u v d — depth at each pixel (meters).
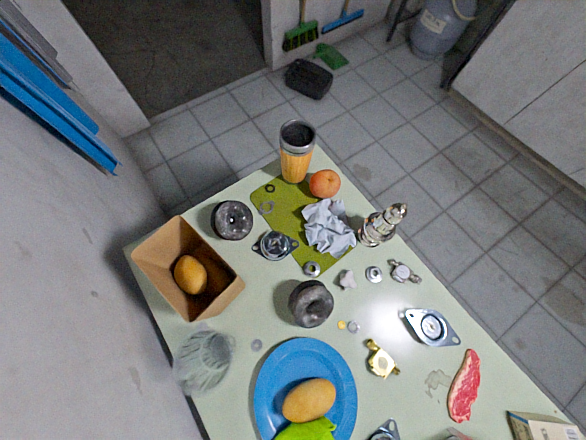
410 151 1.667
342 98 1.819
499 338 1.258
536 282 1.373
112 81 1.320
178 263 0.522
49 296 0.363
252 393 0.497
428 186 1.571
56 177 0.574
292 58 1.909
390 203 1.513
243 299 0.563
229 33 2.026
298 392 0.464
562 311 1.324
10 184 0.433
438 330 0.539
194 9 2.112
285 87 1.834
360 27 2.088
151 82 1.788
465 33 1.987
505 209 1.534
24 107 0.653
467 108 1.824
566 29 1.252
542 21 1.296
